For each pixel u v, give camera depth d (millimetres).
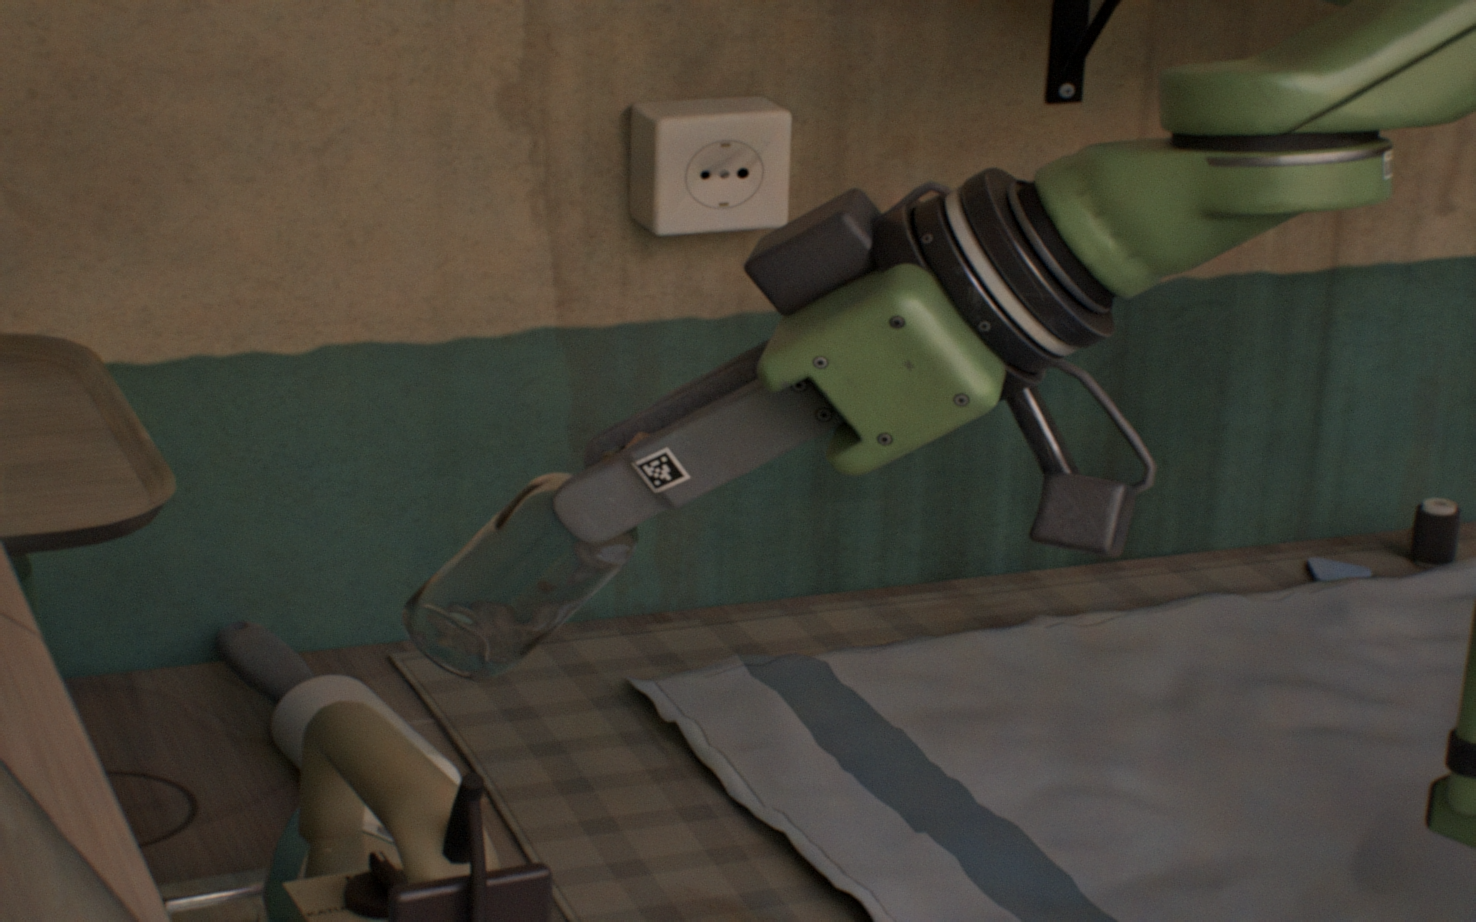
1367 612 1641
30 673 720
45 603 1547
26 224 1464
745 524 1668
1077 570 1733
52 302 1484
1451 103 816
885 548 1705
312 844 1253
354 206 1517
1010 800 1429
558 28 1516
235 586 1579
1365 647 1597
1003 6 1595
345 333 1543
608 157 1553
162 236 1490
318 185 1506
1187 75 823
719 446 874
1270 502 1784
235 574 1576
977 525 1720
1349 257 1733
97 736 1488
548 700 1533
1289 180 816
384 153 1511
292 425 1553
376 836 1262
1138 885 1337
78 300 1488
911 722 1503
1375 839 1388
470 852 1091
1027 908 1318
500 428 1594
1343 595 1669
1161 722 1501
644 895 1336
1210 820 1406
